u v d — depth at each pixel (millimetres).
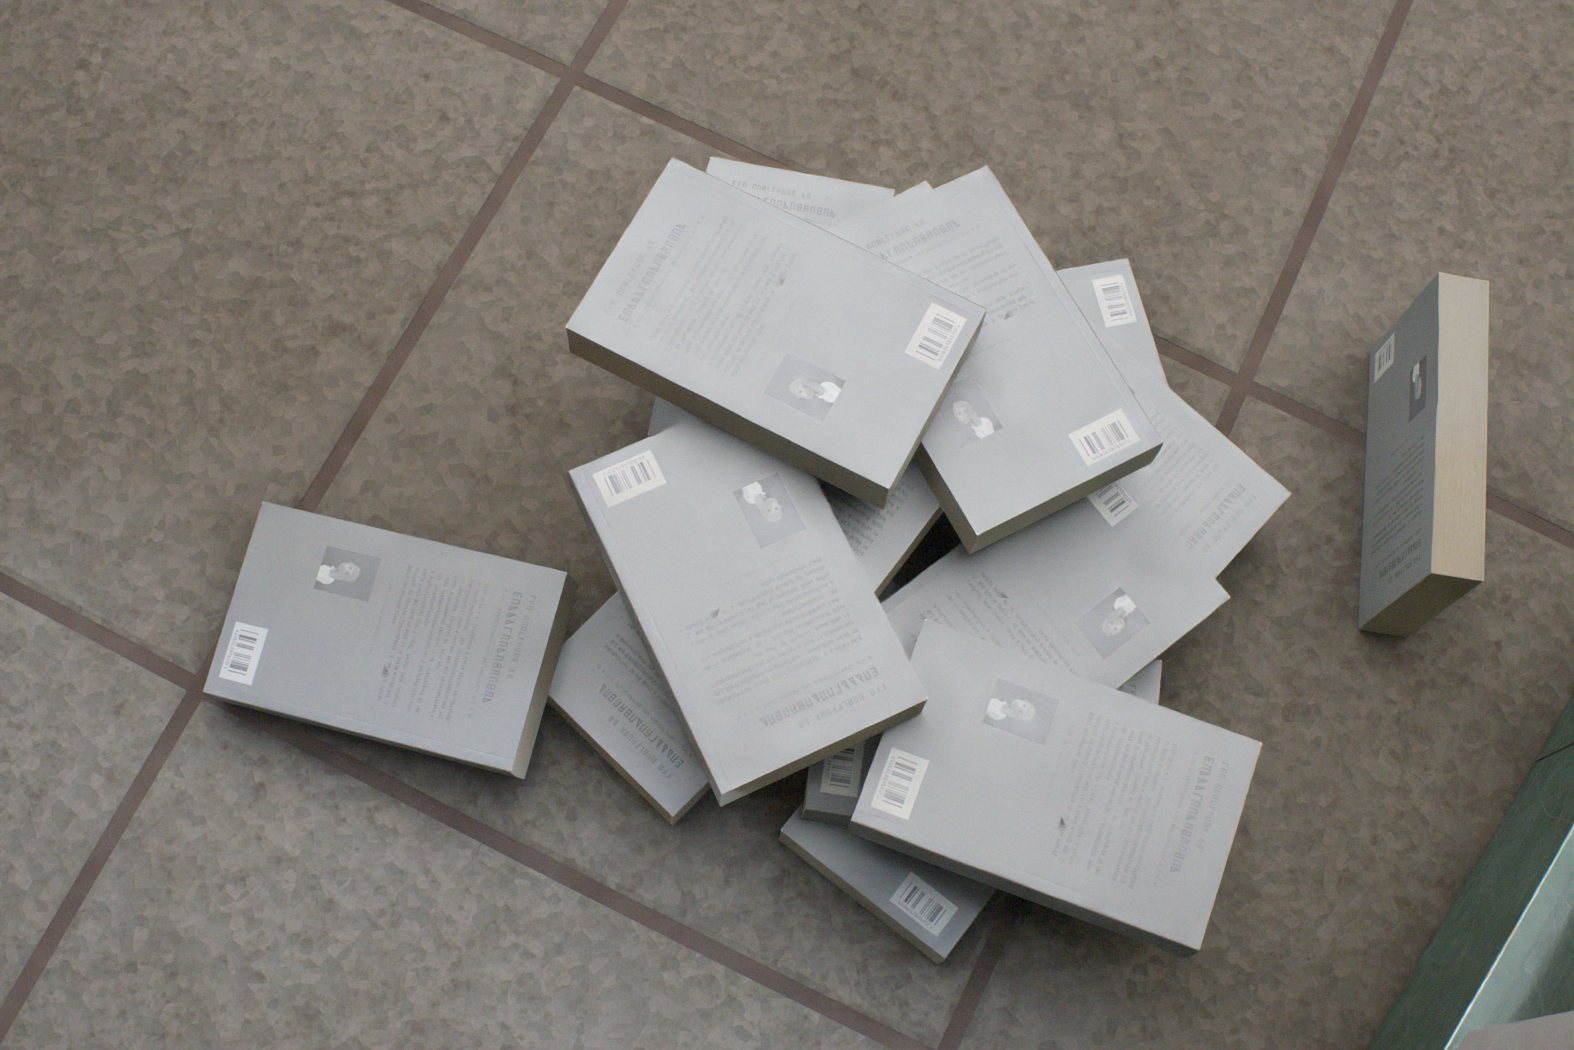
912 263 978
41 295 1107
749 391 919
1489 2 1229
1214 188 1171
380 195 1139
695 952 1006
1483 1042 809
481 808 1024
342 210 1134
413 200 1139
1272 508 1041
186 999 982
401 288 1120
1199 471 1046
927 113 1177
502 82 1168
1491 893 970
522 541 1074
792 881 1020
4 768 1016
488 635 996
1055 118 1181
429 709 989
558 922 1006
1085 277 1113
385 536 1017
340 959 994
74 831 1007
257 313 1110
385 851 1013
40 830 1006
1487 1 1229
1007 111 1181
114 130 1144
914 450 935
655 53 1181
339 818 1018
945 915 989
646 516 926
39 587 1050
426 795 1026
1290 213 1168
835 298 937
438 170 1146
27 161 1135
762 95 1175
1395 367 1087
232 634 1013
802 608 914
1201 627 1078
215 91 1156
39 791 1013
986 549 989
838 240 948
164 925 994
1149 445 949
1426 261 1163
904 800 914
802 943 1010
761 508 930
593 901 1012
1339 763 1057
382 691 995
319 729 1033
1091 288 1111
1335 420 1127
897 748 922
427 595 1005
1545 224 1177
